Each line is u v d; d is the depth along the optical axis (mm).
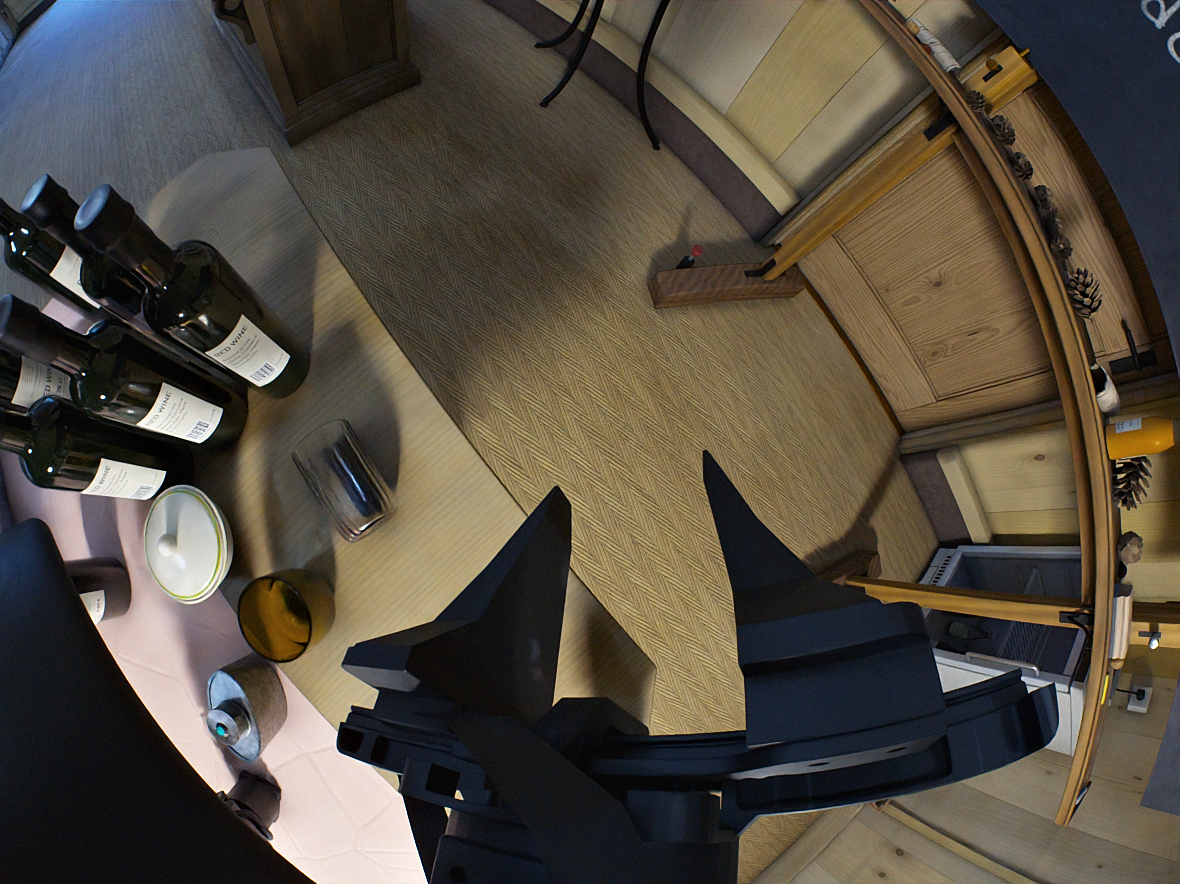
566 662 429
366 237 1100
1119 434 353
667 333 1301
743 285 1251
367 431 404
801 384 1413
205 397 288
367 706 372
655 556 1219
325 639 370
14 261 125
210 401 297
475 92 1237
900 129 763
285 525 372
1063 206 548
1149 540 630
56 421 151
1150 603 347
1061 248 371
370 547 394
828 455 1412
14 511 237
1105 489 373
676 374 1293
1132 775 405
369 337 412
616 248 1292
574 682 429
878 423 1499
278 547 368
